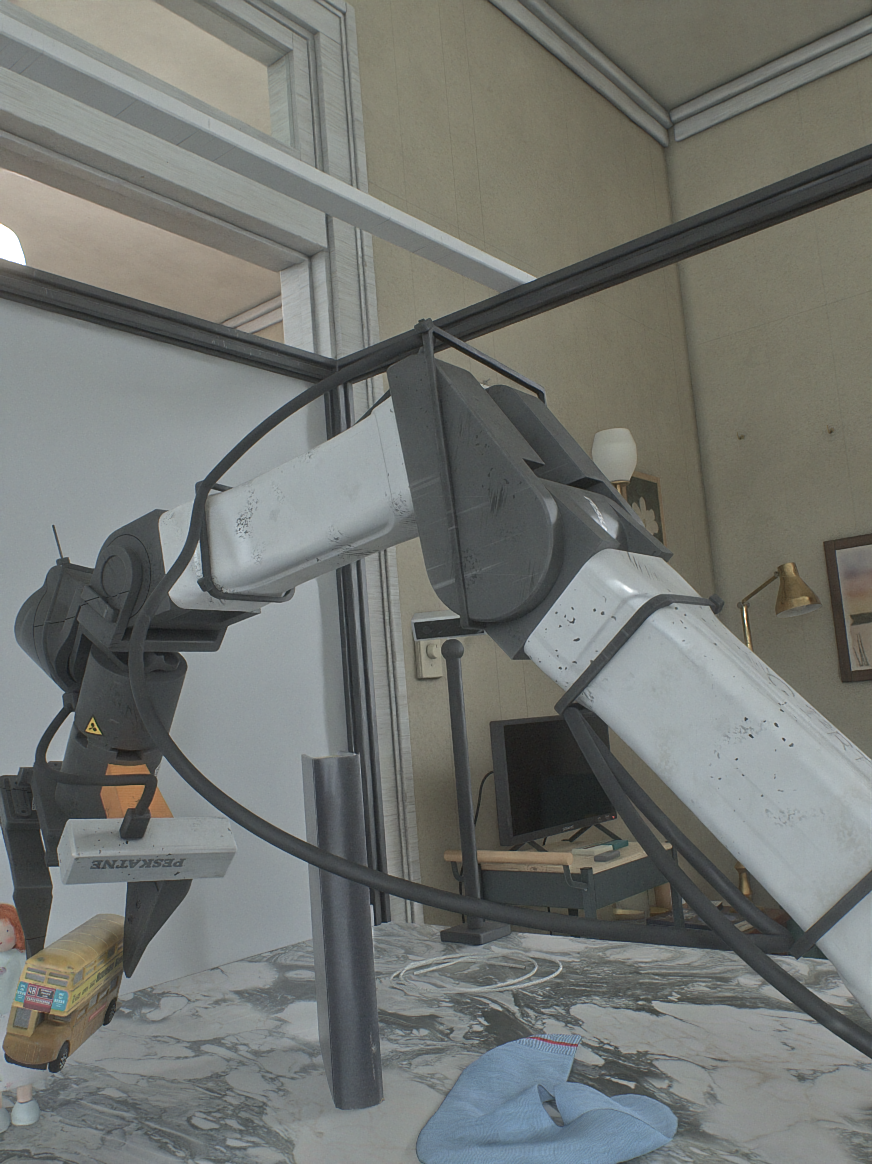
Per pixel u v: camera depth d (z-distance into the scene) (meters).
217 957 1.142
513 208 2.860
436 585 0.422
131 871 0.542
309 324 2.211
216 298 5.006
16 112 1.657
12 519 1.030
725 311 3.586
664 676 0.381
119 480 1.134
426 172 2.555
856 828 0.338
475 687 2.407
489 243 2.736
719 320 3.598
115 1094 0.753
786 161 3.472
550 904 2.051
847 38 3.317
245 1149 0.635
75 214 4.109
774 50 3.419
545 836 2.162
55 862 0.591
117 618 0.560
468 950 1.123
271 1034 0.871
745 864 0.362
